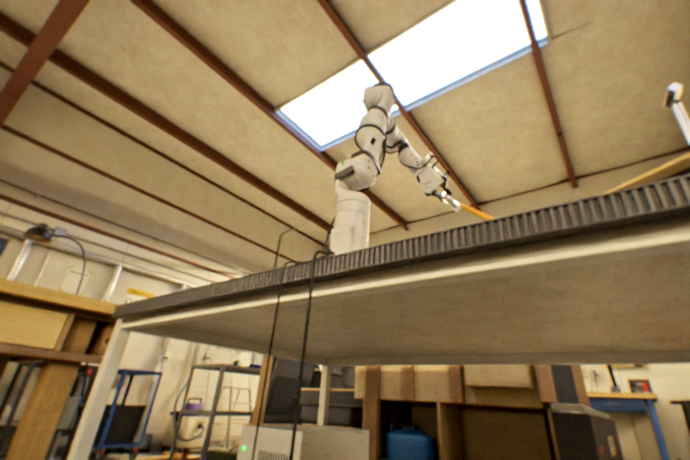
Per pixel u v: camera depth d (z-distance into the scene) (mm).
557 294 838
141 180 5184
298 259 7473
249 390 5301
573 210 531
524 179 5569
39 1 3470
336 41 3675
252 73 4076
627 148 4864
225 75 3916
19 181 4080
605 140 4751
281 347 1878
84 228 4477
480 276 640
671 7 3229
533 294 849
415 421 2310
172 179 5573
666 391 4018
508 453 1959
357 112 4653
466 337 1365
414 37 3684
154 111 4744
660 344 1260
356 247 851
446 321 1150
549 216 548
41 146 4318
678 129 4535
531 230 557
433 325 1214
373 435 2100
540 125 4591
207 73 4108
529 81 4003
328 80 4070
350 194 917
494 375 1788
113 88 4390
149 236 5015
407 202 6347
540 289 813
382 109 1139
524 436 1947
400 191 6039
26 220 4020
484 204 6229
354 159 963
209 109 4578
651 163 5000
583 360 1480
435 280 673
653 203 479
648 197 485
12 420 3242
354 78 4160
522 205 5822
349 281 774
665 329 1070
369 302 997
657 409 4003
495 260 607
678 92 1193
